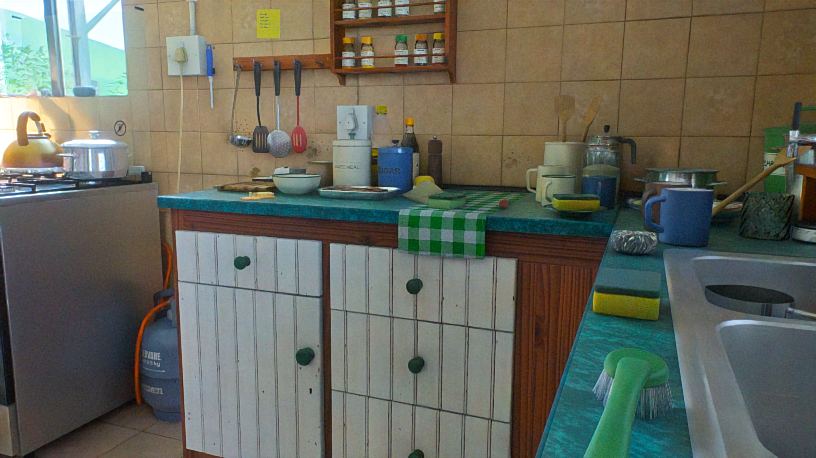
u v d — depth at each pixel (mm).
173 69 2325
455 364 1467
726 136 1705
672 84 1735
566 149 1709
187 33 2331
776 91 1646
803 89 1623
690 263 882
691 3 1689
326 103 2154
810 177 1120
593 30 1792
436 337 1476
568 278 1357
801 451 610
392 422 1557
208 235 1691
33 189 1954
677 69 1725
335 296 1566
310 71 2159
